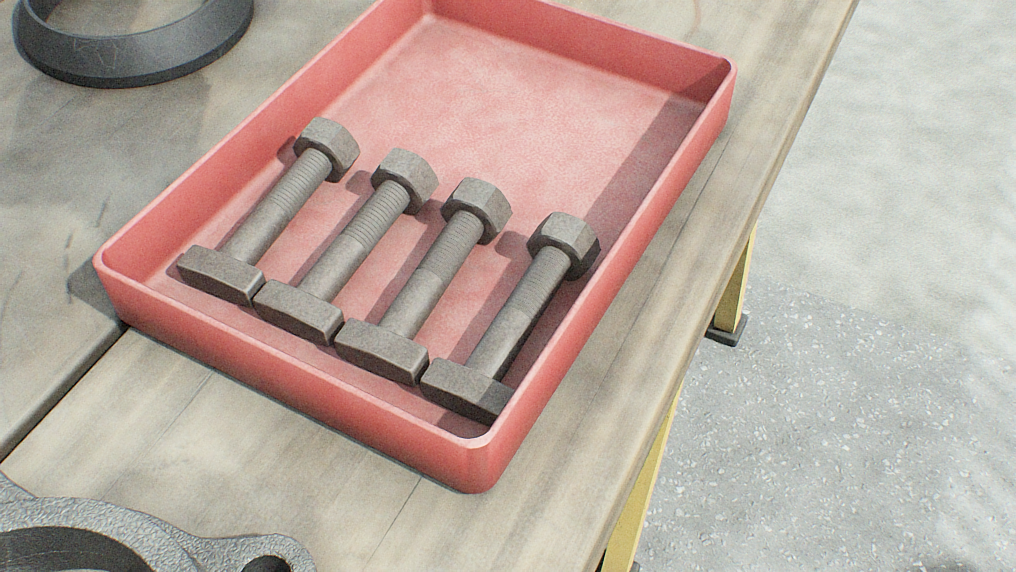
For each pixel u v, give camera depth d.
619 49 0.617
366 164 0.585
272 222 0.528
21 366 0.498
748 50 0.662
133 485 0.455
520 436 0.454
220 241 0.545
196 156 0.598
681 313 0.518
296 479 0.456
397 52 0.653
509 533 0.438
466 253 0.520
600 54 0.627
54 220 0.564
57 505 0.404
